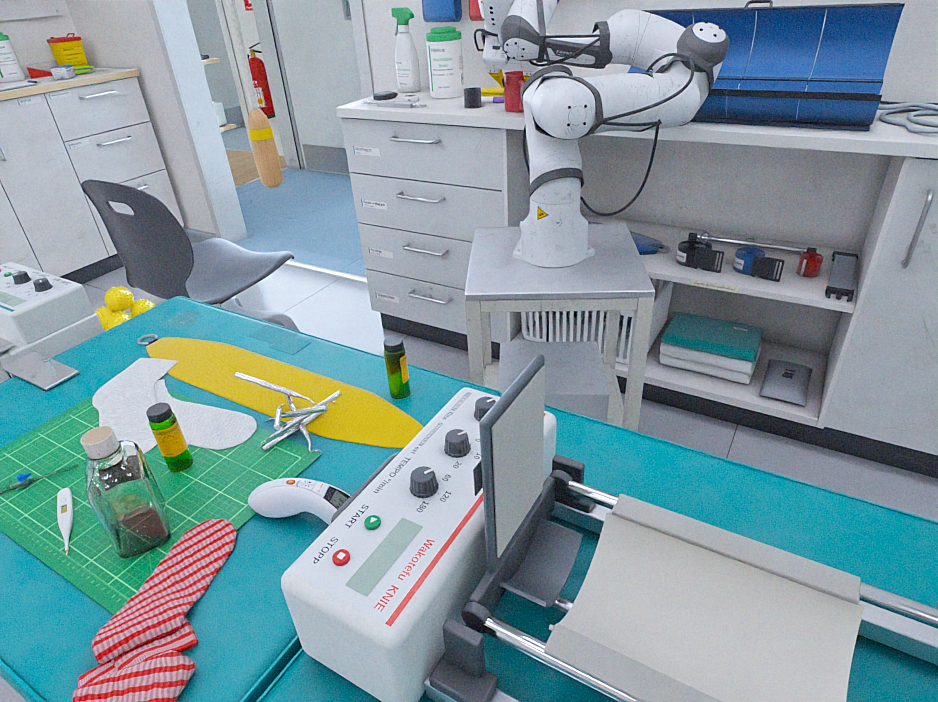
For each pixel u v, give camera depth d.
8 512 0.785
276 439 0.864
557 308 1.258
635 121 1.215
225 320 1.207
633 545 0.594
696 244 1.677
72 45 2.918
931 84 1.456
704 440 1.756
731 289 1.568
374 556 0.540
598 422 0.880
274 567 0.689
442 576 0.525
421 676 0.530
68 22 3.003
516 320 2.051
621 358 1.884
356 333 2.406
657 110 1.204
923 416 1.472
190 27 2.822
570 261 1.337
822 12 1.395
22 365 1.092
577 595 0.579
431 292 2.123
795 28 1.455
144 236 1.625
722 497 0.738
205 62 3.043
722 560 0.557
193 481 0.814
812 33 1.445
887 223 1.315
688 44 1.212
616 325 1.664
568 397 1.462
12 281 1.275
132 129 2.953
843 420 1.580
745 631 0.533
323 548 0.552
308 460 0.836
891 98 1.508
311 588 0.518
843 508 0.712
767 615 0.533
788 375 1.728
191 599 0.651
